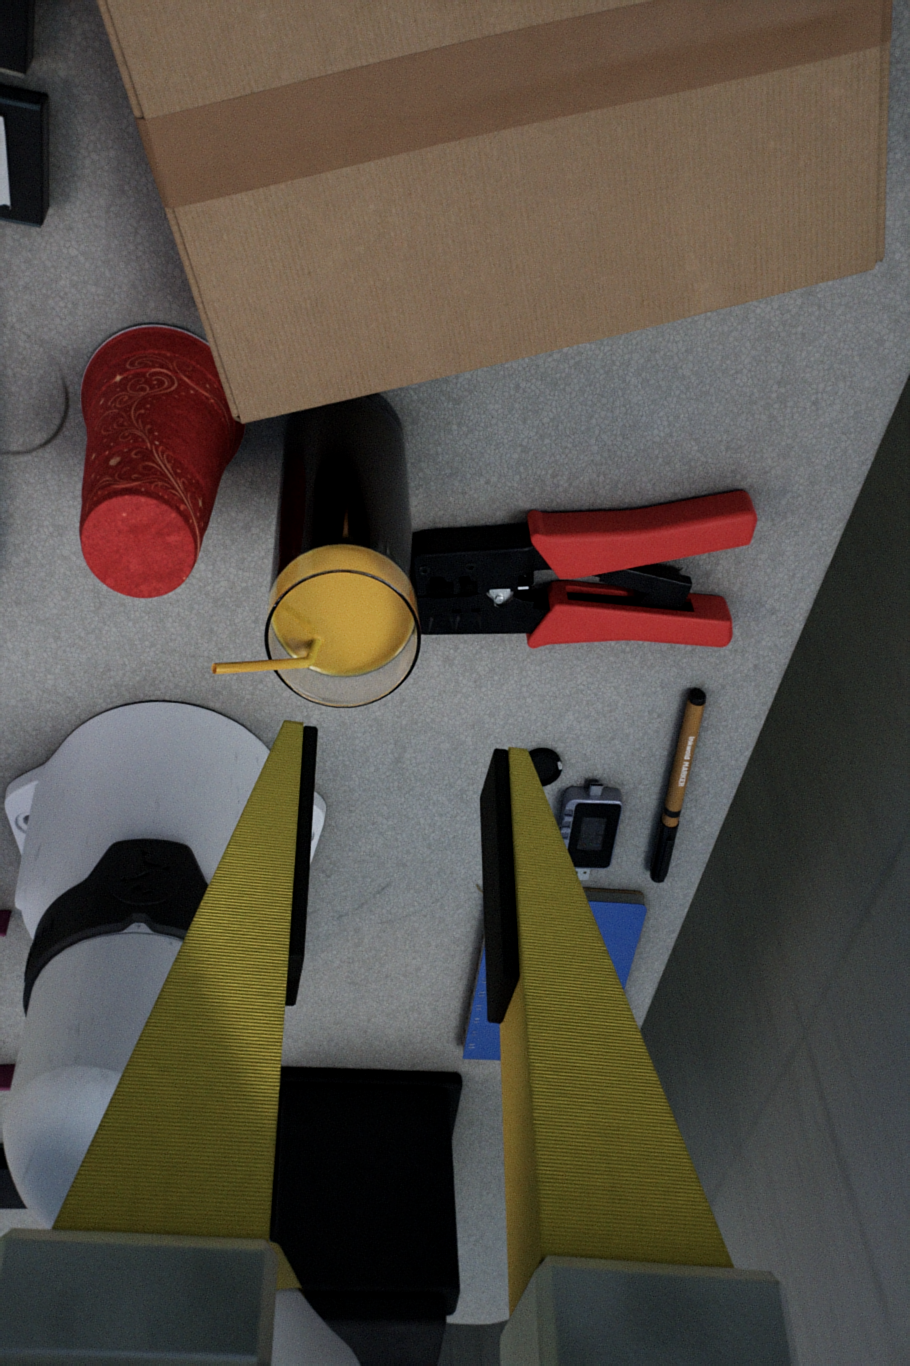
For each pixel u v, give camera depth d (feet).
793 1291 3.454
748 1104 3.826
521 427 2.284
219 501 2.327
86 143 1.980
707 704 2.660
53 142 1.976
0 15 1.824
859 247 1.817
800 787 3.706
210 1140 0.473
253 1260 0.444
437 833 2.812
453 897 2.924
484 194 1.738
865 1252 3.134
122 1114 0.473
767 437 2.328
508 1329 0.494
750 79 1.681
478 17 1.618
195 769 2.500
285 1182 2.999
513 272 1.800
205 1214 0.457
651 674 2.608
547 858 0.578
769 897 3.829
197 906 2.303
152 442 1.967
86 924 2.246
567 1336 0.450
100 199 2.026
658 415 2.289
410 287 1.802
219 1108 0.481
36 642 2.470
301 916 0.541
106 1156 0.463
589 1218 0.483
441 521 2.379
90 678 2.524
